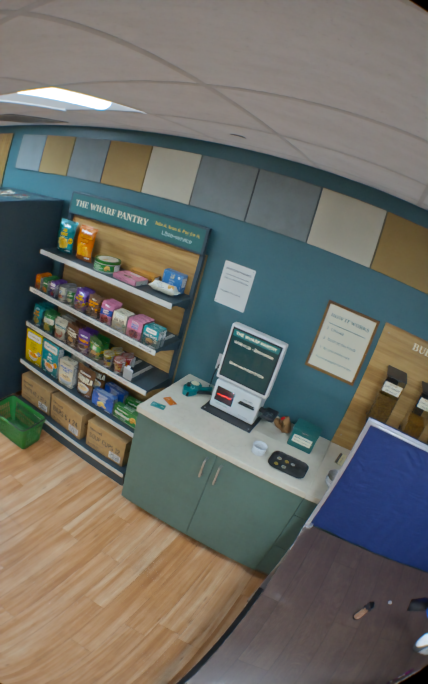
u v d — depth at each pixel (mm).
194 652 1619
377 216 1971
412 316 2029
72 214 2942
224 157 2326
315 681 848
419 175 1033
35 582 1803
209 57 587
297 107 820
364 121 716
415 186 1279
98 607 1792
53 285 2785
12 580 1742
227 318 2595
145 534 2468
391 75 385
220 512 2248
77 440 2983
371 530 1619
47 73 844
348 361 2276
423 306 1983
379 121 663
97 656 1427
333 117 794
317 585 1397
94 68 785
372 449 1552
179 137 2426
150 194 2611
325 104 704
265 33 400
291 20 326
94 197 2770
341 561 1551
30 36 470
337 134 975
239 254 2450
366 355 2218
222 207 2397
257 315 2493
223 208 2396
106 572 2070
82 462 2960
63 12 360
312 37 364
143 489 2506
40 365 3072
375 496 1579
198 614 1918
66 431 3040
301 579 1427
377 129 736
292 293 2352
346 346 2262
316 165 1947
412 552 1504
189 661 1543
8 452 2769
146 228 2623
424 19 152
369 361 2217
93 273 2634
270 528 2107
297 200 2169
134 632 1683
